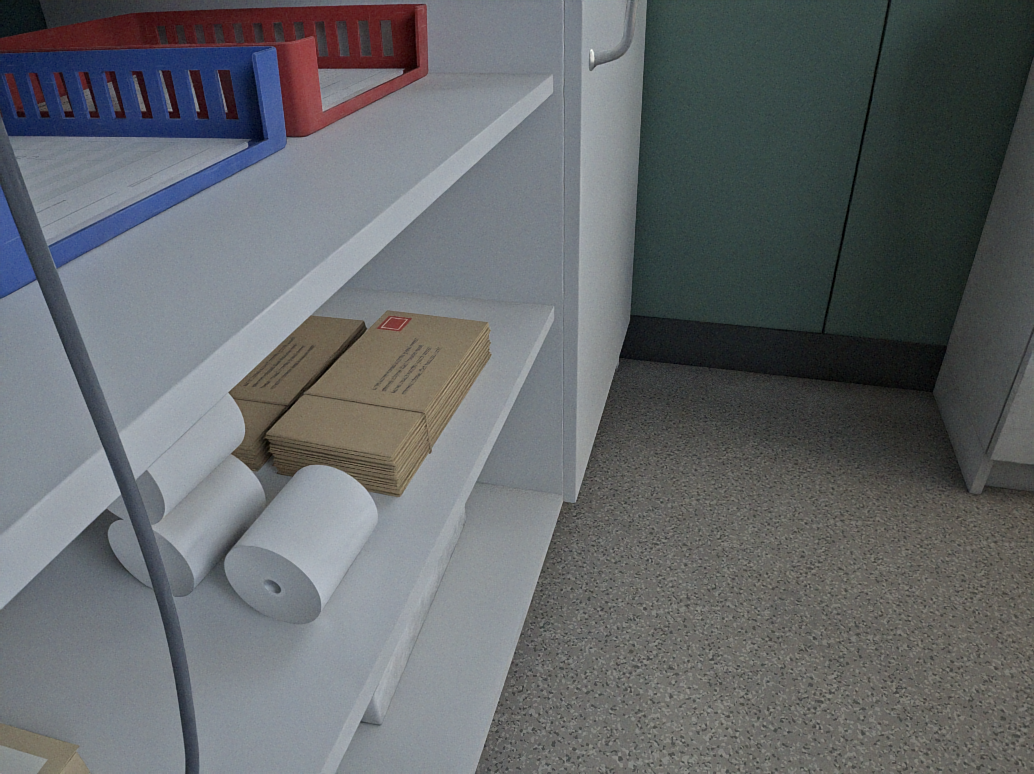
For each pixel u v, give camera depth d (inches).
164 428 9.42
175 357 10.18
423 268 33.83
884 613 37.25
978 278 47.23
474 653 30.67
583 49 27.29
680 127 49.25
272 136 18.82
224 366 10.50
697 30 45.82
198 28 30.43
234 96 19.38
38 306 11.78
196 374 9.92
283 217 14.94
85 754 15.48
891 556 40.55
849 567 40.00
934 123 44.97
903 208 48.15
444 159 18.15
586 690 34.20
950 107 44.25
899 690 33.46
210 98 19.59
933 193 47.15
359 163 18.12
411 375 25.30
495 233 31.95
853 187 48.48
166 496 17.05
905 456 47.94
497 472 39.32
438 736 27.52
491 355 29.48
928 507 43.76
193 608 18.92
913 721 32.09
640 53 44.19
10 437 8.66
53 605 19.07
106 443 6.34
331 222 14.58
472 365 27.26
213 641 18.02
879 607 37.59
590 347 37.78
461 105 23.45
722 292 54.71
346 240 13.72
